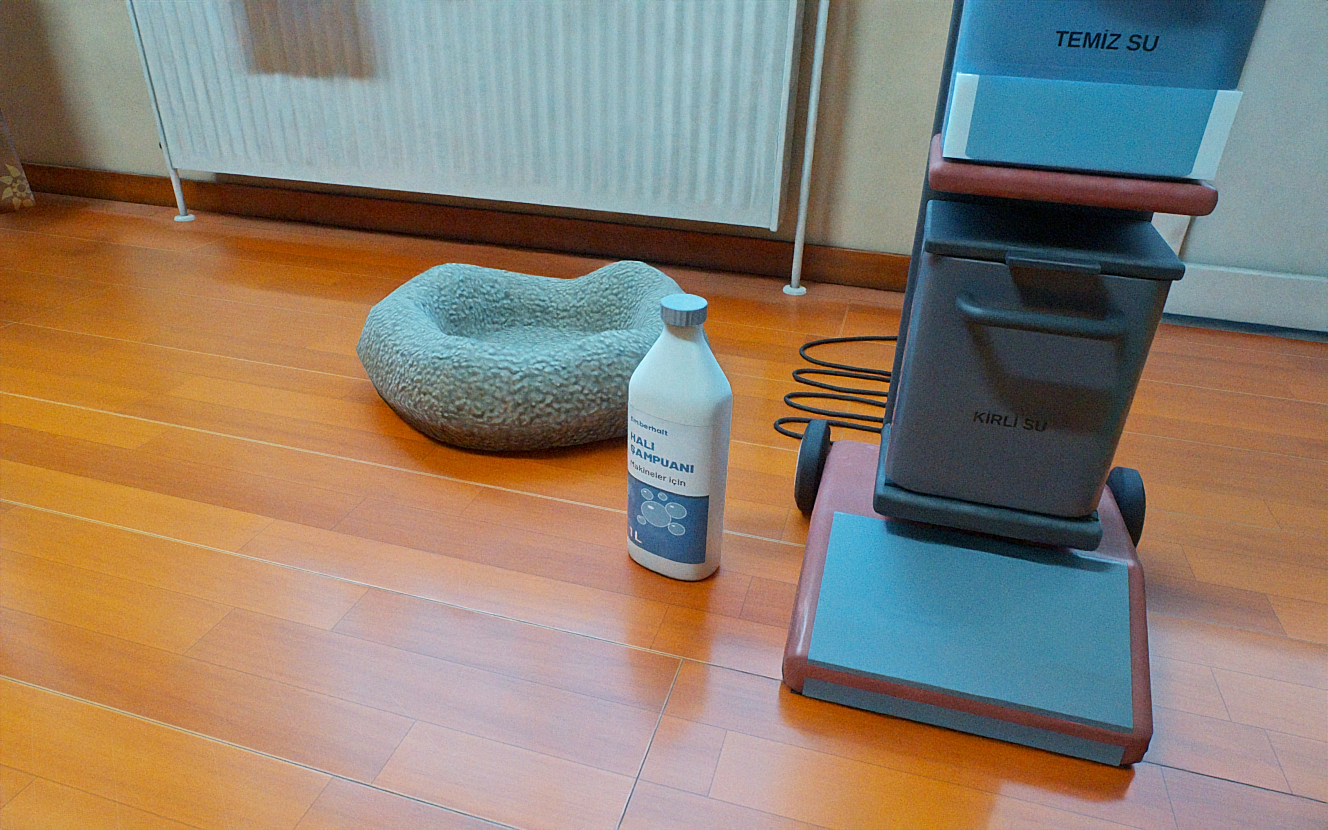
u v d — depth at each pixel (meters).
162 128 1.725
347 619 0.750
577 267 1.640
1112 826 0.586
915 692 0.649
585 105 1.459
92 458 0.975
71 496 0.906
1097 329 0.552
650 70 1.401
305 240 1.751
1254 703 0.691
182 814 0.574
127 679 0.680
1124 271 0.561
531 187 1.559
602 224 1.672
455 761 0.620
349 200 1.809
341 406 1.106
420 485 0.946
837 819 0.586
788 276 1.615
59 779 0.596
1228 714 0.679
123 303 1.410
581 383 0.975
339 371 1.200
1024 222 0.629
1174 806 0.601
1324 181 1.339
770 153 1.410
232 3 1.552
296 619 0.748
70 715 0.646
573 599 0.784
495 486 0.949
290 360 1.228
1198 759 0.639
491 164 1.561
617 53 1.401
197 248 1.685
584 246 1.705
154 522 0.869
